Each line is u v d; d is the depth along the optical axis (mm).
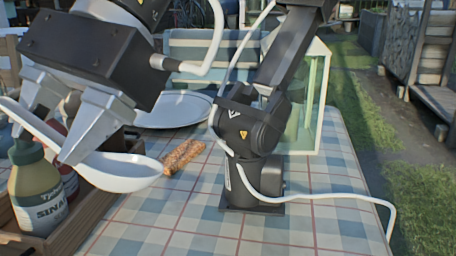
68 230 396
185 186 548
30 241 366
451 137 2160
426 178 1829
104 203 477
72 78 251
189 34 1244
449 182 1825
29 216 377
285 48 469
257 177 468
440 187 1781
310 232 441
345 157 629
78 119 231
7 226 450
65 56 233
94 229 453
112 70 214
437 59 2919
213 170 594
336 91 3337
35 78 256
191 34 1242
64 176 475
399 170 1933
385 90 3361
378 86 3489
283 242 426
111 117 234
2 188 544
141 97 247
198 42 1237
